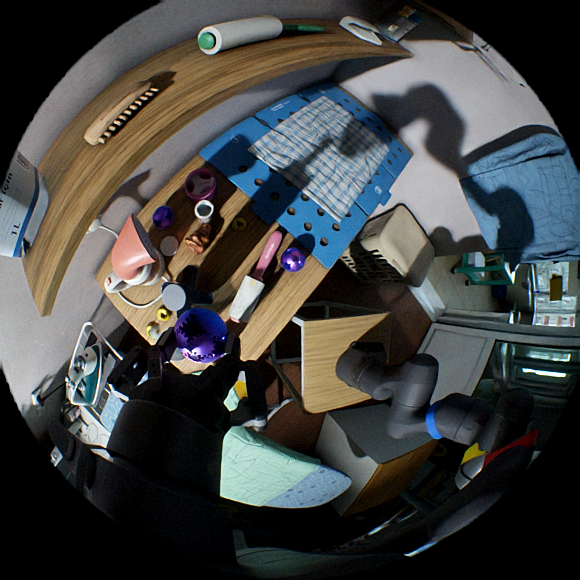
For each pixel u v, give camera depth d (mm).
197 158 514
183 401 116
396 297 1725
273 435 1402
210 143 517
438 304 1900
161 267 458
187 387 125
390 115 674
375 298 1660
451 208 840
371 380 565
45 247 88
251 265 554
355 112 664
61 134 74
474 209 570
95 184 110
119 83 98
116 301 444
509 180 339
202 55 131
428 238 1145
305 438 1474
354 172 639
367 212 647
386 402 1704
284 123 578
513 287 2117
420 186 900
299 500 556
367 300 1638
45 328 228
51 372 264
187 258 509
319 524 1498
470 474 110
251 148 548
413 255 1052
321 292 1532
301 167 588
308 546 1137
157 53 108
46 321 231
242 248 549
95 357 361
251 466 513
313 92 617
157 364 141
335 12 165
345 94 660
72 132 84
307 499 567
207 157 515
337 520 1476
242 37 117
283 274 576
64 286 293
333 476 602
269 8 113
